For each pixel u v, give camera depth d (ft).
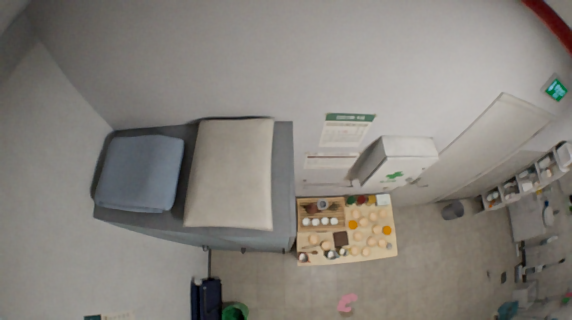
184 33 1.524
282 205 2.321
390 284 6.865
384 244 5.367
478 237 7.474
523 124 2.582
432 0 1.176
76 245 1.689
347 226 5.651
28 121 0.982
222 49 1.750
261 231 2.189
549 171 3.703
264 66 1.980
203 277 6.256
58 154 1.540
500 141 3.263
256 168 2.213
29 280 0.664
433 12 1.281
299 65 1.982
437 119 2.729
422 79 2.052
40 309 0.632
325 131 3.059
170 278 4.177
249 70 2.016
